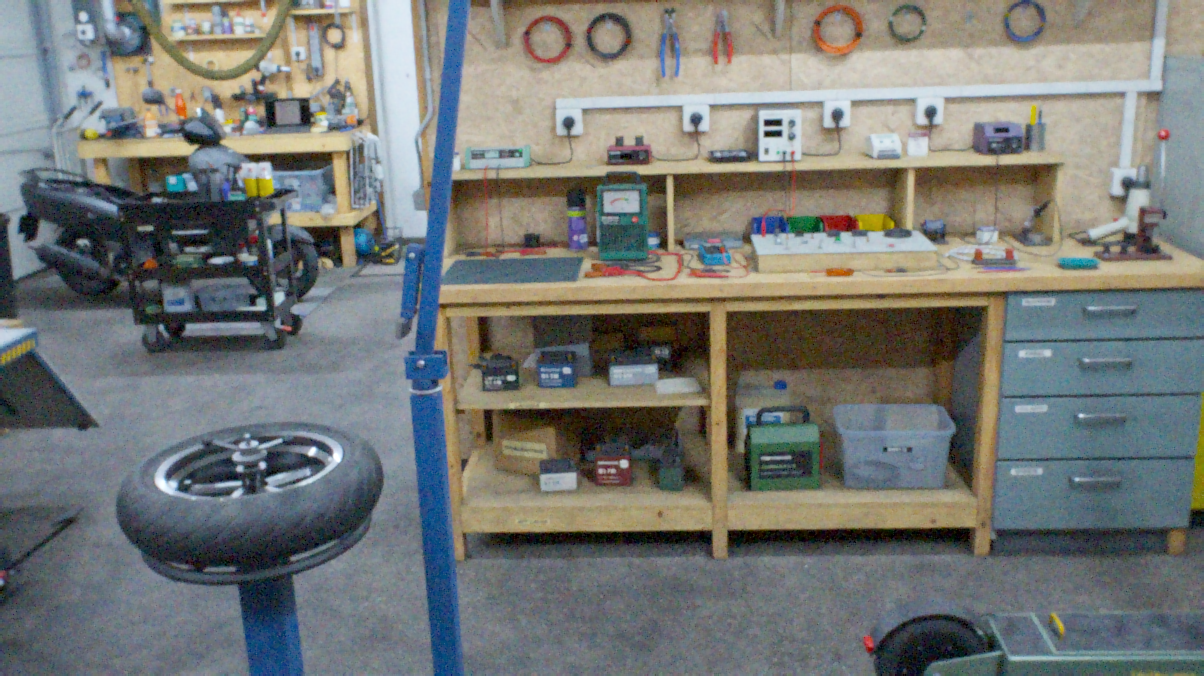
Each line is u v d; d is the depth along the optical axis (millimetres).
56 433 4946
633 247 3776
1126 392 3390
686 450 4003
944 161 3613
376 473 2114
